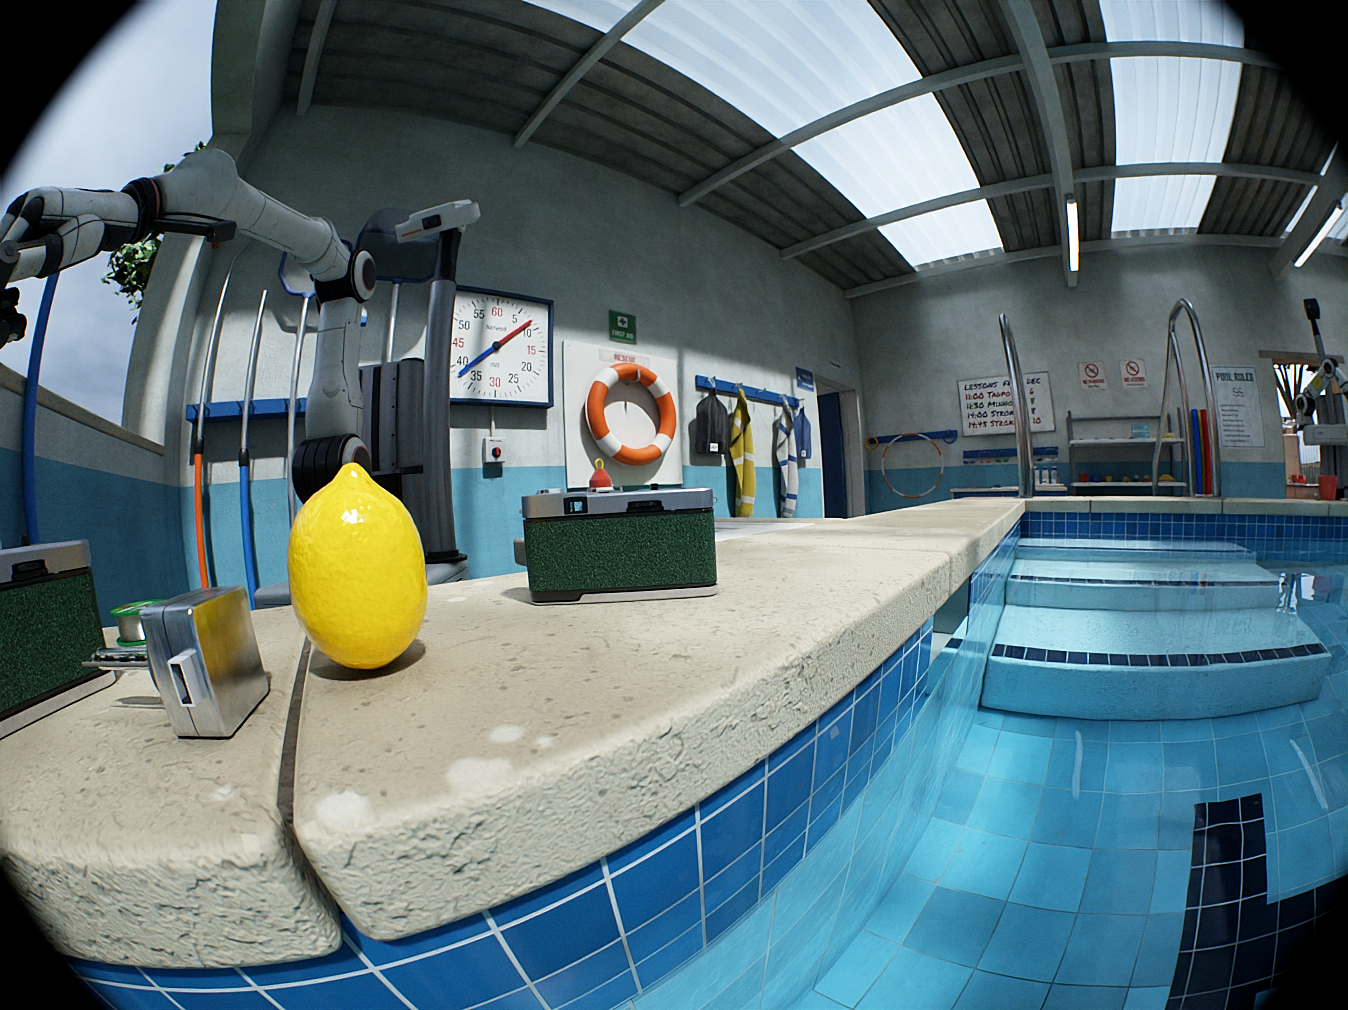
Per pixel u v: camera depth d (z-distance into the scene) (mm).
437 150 1496
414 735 99
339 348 528
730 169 2290
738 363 3119
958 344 3760
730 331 3059
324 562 114
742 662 154
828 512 4946
